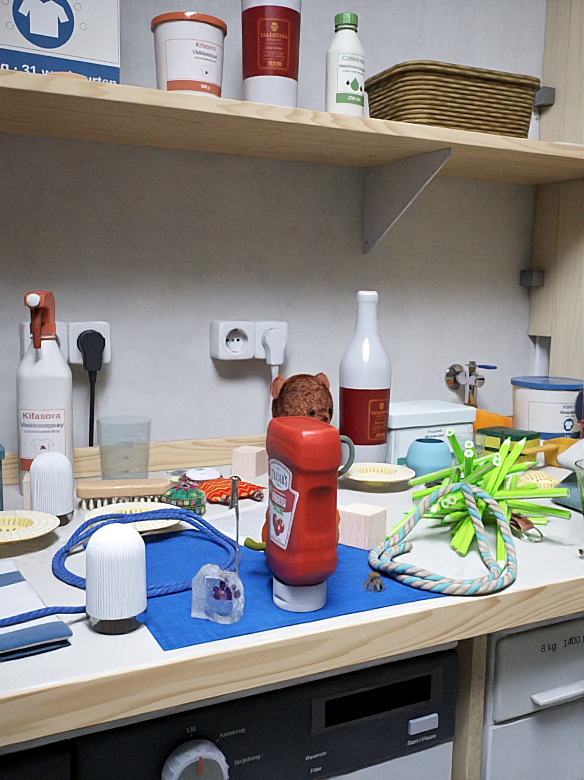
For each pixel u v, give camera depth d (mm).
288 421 699
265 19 1028
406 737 769
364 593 731
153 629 647
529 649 831
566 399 1382
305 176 1334
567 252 1496
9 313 1147
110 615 629
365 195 1386
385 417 1214
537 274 1543
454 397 1538
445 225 1477
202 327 1284
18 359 1160
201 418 1303
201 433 1307
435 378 1512
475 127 1197
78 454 1152
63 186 1158
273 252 1325
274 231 1321
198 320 1279
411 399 1492
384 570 768
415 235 1449
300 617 675
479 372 1559
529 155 1228
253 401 1343
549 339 1616
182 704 605
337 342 1403
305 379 1183
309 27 1303
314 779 726
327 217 1362
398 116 1181
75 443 1214
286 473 668
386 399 1210
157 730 647
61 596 716
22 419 1035
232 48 1248
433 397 1515
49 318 1029
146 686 589
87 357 1141
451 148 1179
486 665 827
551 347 1544
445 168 1369
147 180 1213
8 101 925
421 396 1502
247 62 1051
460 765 821
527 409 1410
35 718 554
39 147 1137
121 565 626
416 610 700
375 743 752
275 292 1336
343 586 748
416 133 1107
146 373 1251
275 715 697
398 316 1455
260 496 1044
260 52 1036
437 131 1122
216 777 652
